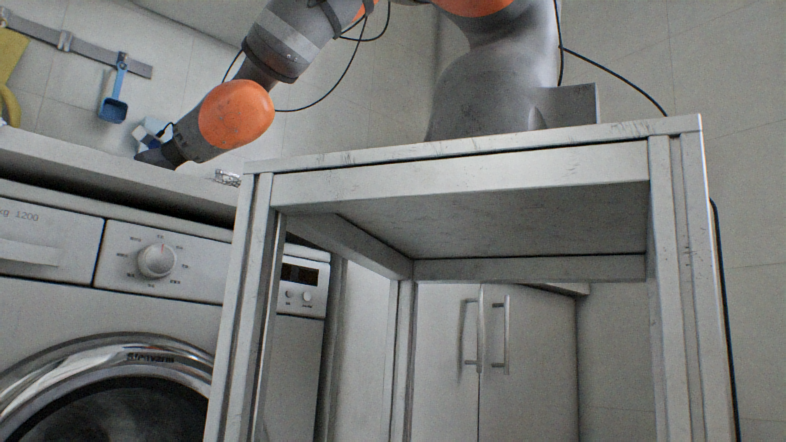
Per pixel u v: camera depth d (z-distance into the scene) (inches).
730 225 48.42
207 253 35.45
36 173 30.88
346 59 74.71
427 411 43.30
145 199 34.38
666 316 16.92
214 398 21.96
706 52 53.53
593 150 19.25
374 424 40.07
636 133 18.79
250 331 22.23
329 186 22.85
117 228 32.39
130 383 30.47
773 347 43.99
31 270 29.40
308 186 23.24
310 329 39.24
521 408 50.05
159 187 31.98
